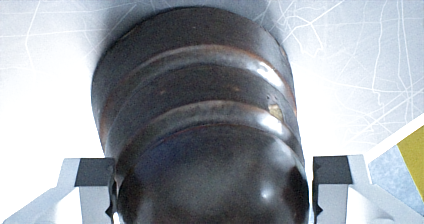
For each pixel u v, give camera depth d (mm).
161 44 297
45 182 344
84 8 305
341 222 267
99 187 262
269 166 262
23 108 325
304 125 343
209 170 257
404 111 345
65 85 321
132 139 278
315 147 350
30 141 333
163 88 282
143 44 300
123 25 311
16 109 325
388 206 249
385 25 323
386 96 340
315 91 335
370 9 318
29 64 315
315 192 275
